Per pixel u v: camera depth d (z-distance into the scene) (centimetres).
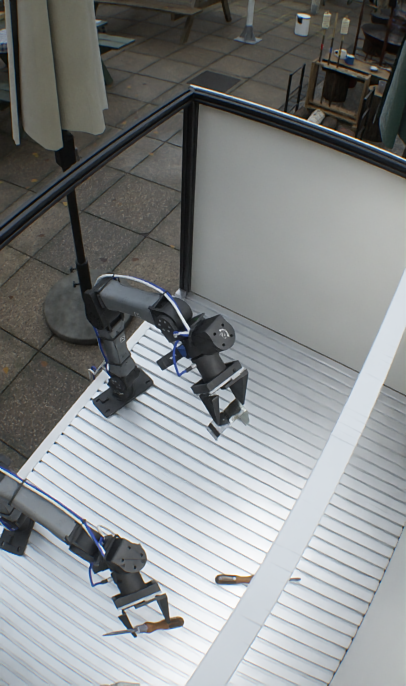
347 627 114.5
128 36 532.9
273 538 129.9
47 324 263.9
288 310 162.3
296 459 144.6
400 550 121.5
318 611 117.4
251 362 164.6
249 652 110.5
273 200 135.1
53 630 110.9
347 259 135.5
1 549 123.0
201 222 155.5
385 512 134.7
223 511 134.3
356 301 144.1
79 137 382.2
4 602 115.0
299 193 128.9
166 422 150.2
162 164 360.4
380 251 127.5
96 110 172.8
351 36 584.0
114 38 417.6
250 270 158.9
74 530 94.8
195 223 157.2
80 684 102.7
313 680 106.6
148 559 125.0
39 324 267.1
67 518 95.3
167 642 111.5
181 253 165.8
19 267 292.1
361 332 151.4
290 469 142.6
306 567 125.0
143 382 157.0
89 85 163.1
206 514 133.6
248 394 157.4
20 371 248.8
